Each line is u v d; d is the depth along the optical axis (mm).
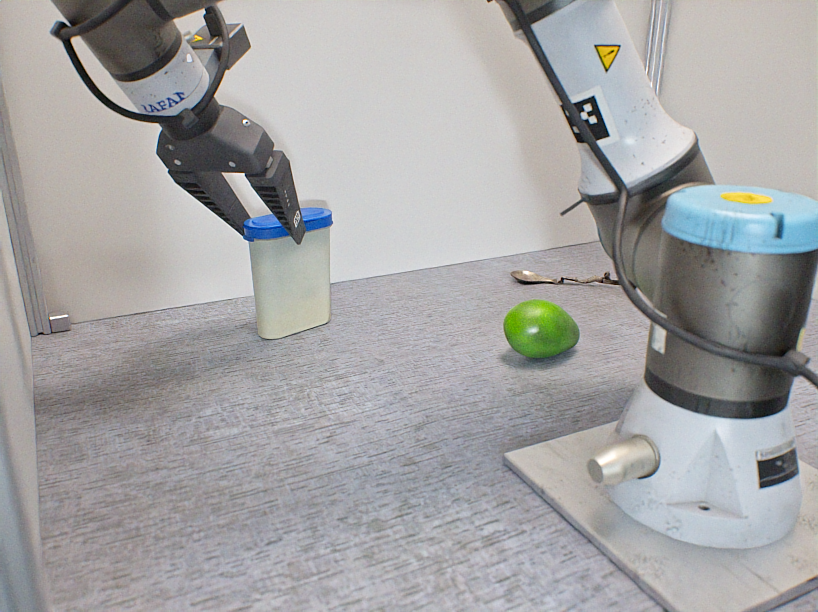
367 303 872
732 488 448
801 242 406
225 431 600
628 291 456
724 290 419
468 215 997
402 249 968
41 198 756
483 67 933
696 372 443
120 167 780
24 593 200
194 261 849
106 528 485
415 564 454
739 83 933
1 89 692
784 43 869
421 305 866
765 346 426
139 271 825
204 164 639
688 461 453
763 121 911
